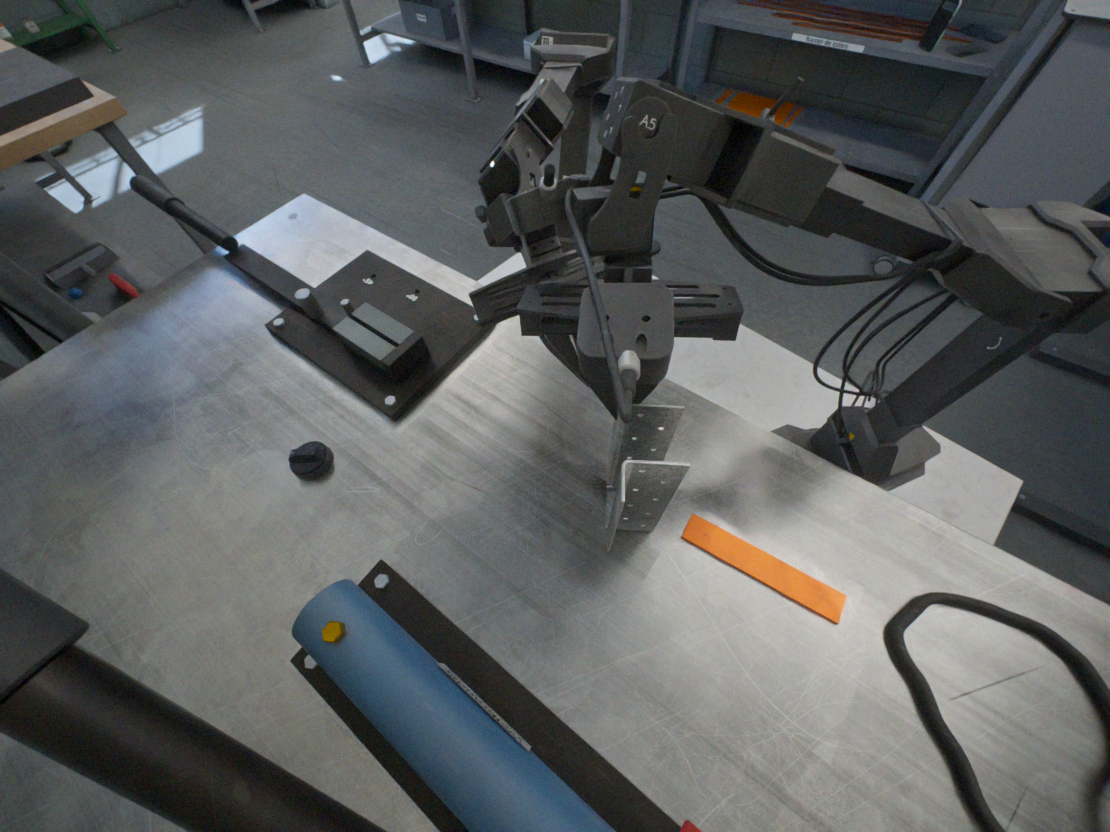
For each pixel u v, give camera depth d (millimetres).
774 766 368
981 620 416
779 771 366
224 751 137
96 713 122
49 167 2759
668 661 412
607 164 276
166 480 539
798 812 352
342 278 696
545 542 476
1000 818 344
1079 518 1287
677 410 350
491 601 447
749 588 441
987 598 425
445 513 499
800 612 427
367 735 389
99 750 120
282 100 3080
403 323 638
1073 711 377
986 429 1493
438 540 483
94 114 1115
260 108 3033
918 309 1785
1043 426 1488
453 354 602
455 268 2063
